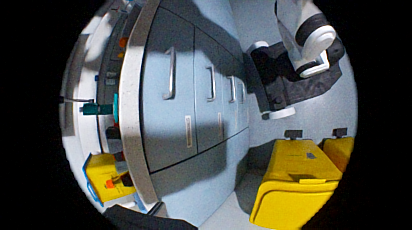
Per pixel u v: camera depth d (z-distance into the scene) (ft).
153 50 0.667
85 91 0.979
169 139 0.785
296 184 0.575
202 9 1.180
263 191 0.788
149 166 0.616
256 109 2.696
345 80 0.879
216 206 1.283
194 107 1.052
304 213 0.363
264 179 0.886
